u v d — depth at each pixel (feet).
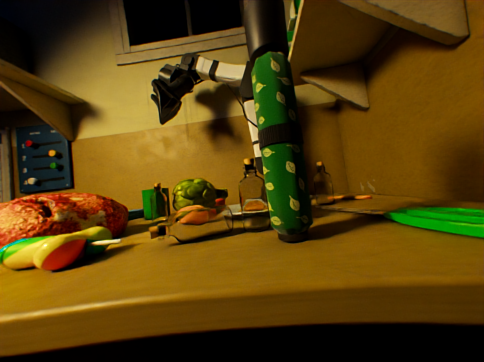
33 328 0.378
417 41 1.256
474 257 0.386
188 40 2.658
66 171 2.695
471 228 0.486
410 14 1.018
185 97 2.659
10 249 0.673
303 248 0.524
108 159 2.709
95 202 1.046
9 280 0.601
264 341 0.449
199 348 0.461
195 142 2.611
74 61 2.831
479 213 0.601
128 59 2.728
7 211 0.866
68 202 0.970
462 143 1.061
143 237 0.964
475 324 0.316
